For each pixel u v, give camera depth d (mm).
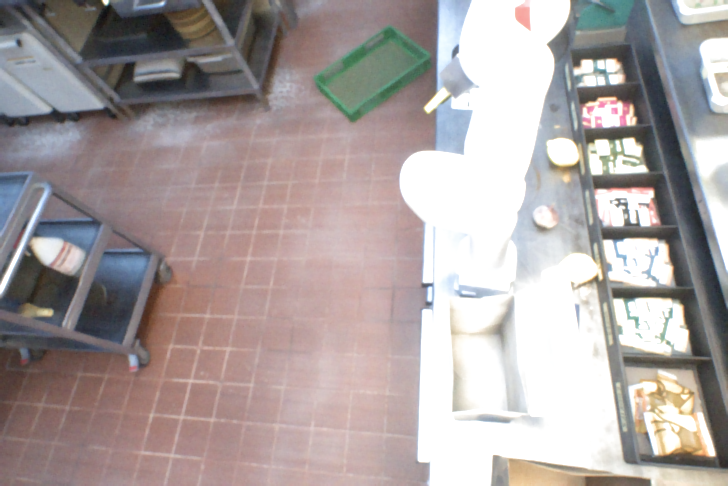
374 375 1806
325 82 2618
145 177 2583
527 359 618
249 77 2382
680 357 767
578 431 805
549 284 545
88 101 2711
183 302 2147
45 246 1565
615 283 886
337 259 2085
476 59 500
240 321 2038
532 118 478
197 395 1918
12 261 1333
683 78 925
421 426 926
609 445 786
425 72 2517
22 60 2424
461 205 562
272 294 2068
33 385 2103
